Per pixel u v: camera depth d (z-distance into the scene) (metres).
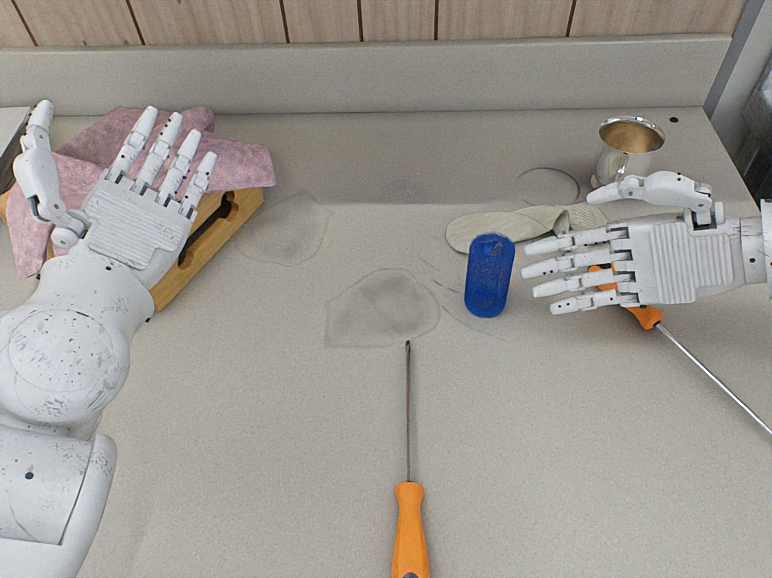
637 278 0.515
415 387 0.570
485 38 0.805
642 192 0.464
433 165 0.788
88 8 0.789
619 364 0.579
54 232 0.420
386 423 0.547
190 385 0.580
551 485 0.504
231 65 0.819
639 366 0.577
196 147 0.530
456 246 0.685
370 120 0.860
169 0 0.777
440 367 0.584
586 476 0.508
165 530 0.491
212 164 0.531
